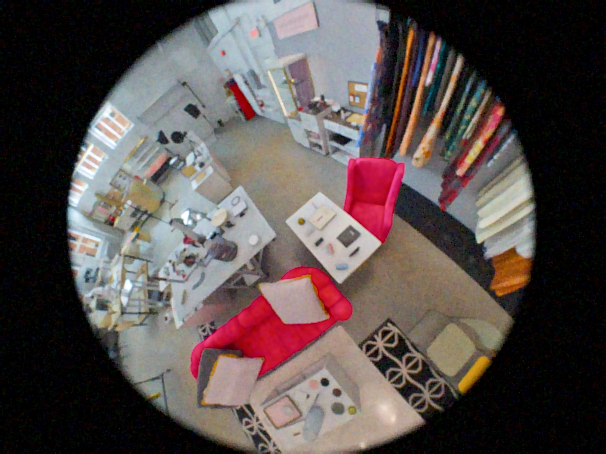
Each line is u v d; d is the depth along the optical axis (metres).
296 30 1.373
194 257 1.599
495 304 1.112
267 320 1.600
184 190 4.416
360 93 1.617
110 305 2.033
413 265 1.678
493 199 0.891
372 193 1.621
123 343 2.578
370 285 1.755
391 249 1.853
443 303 1.375
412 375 1.157
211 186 2.998
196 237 1.157
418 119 1.208
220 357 1.153
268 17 1.410
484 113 0.670
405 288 1.603
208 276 1.444
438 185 1.662
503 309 1.042
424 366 1.157
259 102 3.931
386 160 1.287
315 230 1.504
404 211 1.996
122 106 3.147
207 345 1.377
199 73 4.112
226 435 1.255
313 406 1.031
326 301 1.299
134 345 2.434
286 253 2.304
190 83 4.176
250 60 2.678
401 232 1.897
